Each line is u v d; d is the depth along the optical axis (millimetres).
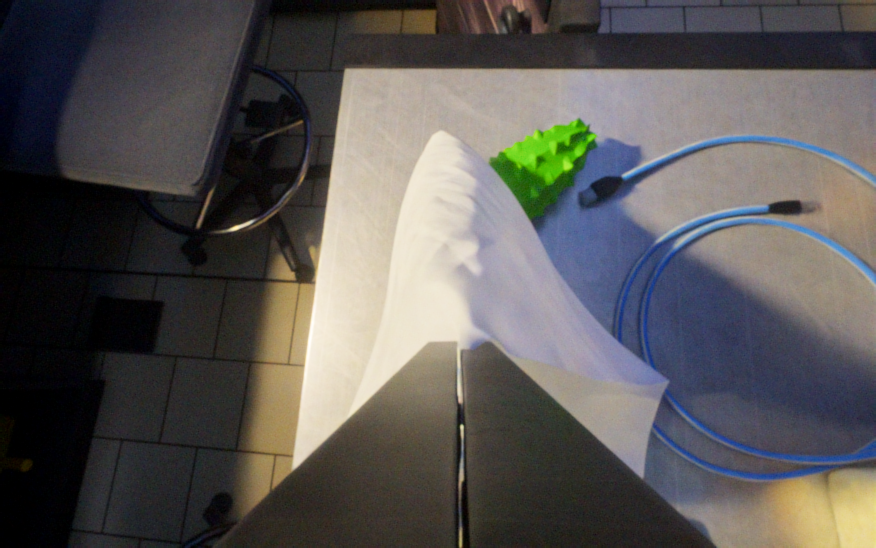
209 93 659
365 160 358
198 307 1213
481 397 58
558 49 363
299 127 1316
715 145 335
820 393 289
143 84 669
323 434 311
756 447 285
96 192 1227
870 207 314
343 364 322
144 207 982
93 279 1261
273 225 1143
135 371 1186
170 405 1156
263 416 1128
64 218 1316
